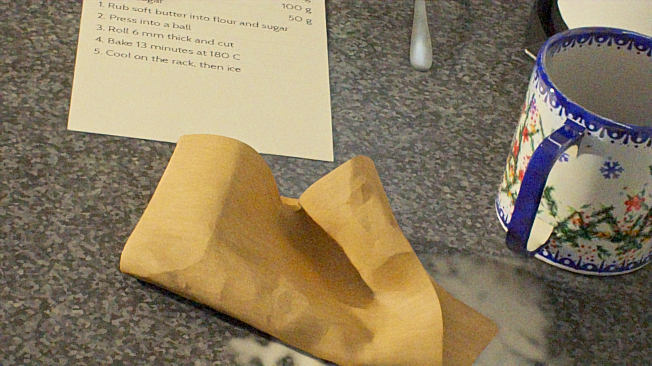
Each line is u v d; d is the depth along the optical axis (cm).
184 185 96.2
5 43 108.4
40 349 89.4
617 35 102.2
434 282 97.0
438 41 116.7
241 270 92.4
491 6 121.1
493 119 111.1
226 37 112.8
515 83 114.6
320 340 91.5
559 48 101.1
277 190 99.6
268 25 114.6
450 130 109.5
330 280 96.2
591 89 104.4
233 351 91.6
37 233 95.9
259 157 98.5
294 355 92.1
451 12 119.7
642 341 97.6
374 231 93.6
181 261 92.8
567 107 95.9
